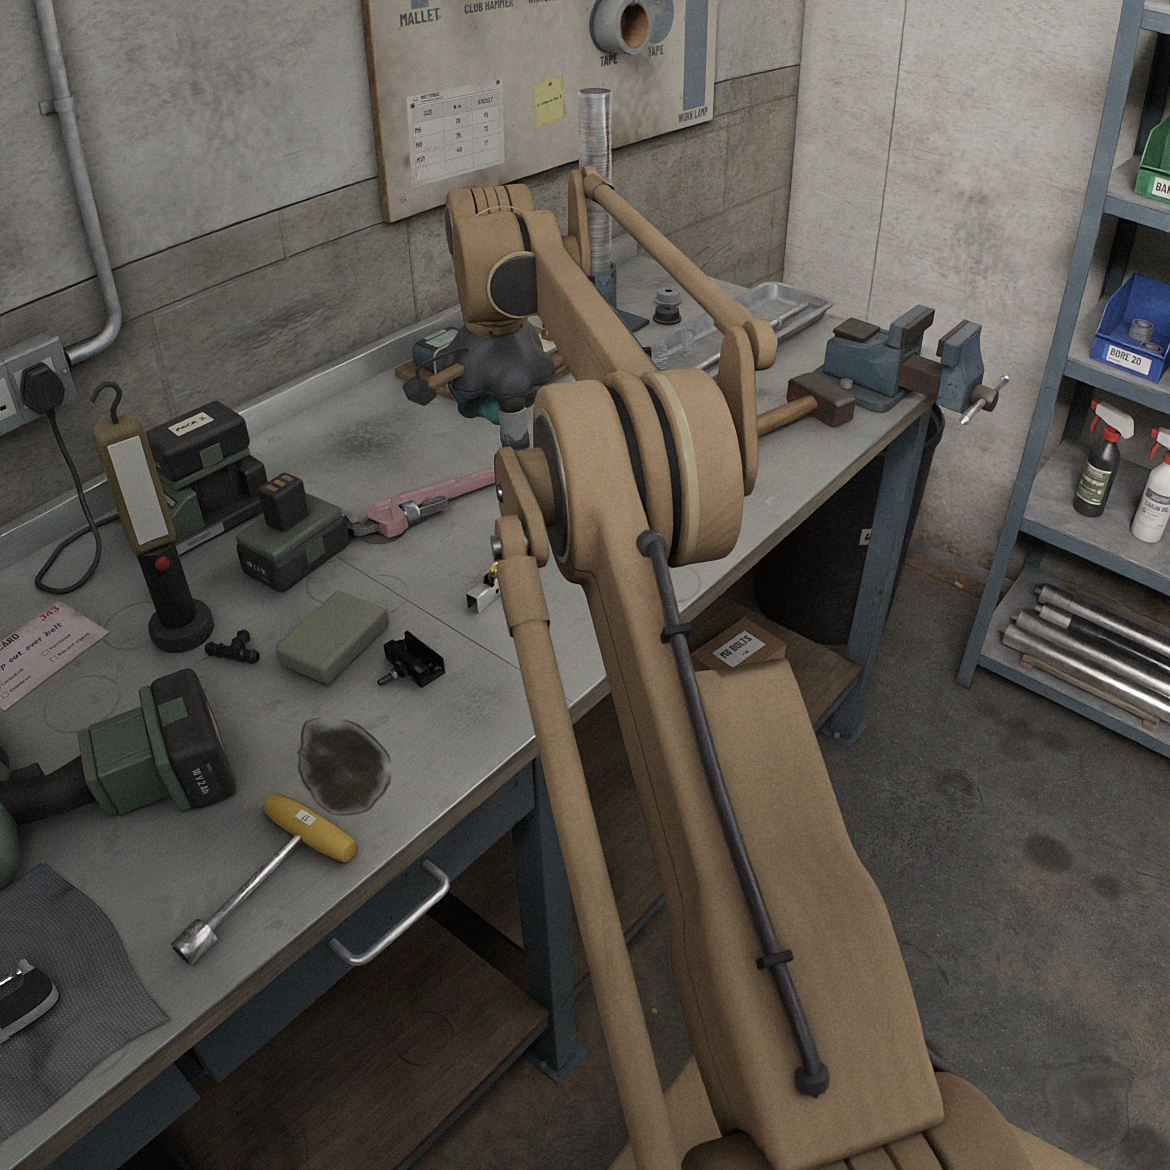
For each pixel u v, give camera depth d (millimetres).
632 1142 315
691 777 389
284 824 842
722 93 1964
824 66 2108
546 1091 1523
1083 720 2146
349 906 825
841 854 378
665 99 1802
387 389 1497
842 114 2145
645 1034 331
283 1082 1310
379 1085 1312
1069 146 1844
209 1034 791
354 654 1026
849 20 2008
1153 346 1713
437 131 1423
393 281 1511
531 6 1449
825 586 2240
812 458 1336
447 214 818
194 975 743
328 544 1149
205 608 1065
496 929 1520
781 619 2375
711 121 1976
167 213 1165
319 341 1448
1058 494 1980
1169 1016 1567
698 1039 391
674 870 409
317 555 1137
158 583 996
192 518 1166
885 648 2346
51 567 1160
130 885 808
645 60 1710
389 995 1425
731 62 1942
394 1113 1280
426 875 967
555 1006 1404
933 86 1969
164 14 1038
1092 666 2025
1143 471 2057
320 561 1148
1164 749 1943
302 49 1205
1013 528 1950
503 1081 1536
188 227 1197
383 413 1439
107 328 1151
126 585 1131
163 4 1031
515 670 1020
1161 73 1637
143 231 1150
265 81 1186
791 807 386
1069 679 2050
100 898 796
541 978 1363
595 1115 1491
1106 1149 1392
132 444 902
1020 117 1880
